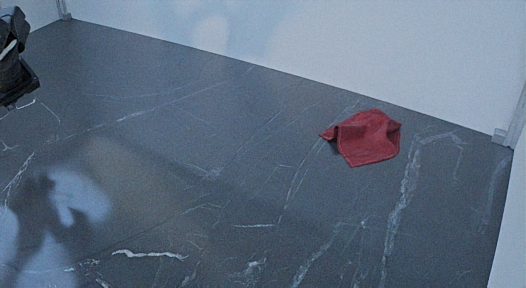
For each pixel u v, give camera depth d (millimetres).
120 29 1482
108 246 674
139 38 1401
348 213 739
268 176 821
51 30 1524
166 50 1309
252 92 1084
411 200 762
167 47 1329
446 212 734
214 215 737
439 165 842
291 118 985
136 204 757
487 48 827
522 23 755
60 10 1596
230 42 1224
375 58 996
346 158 862
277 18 1088
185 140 918
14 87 688
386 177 815
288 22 1076
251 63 1221
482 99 895
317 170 834
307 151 884
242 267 646
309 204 758
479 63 855
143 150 889
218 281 624
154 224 718
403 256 657
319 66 1100
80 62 1262
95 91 1105
